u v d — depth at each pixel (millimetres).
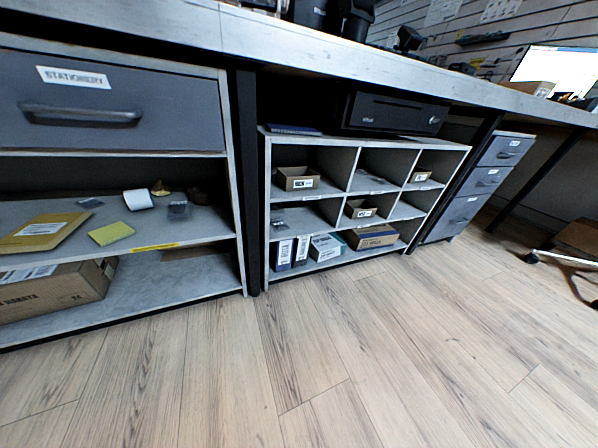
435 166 868
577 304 942
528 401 582
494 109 672
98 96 288
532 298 942
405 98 520
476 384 604
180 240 512
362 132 718
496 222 1414
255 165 450
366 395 550
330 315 744
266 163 467
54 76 261
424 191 931
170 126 341
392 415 520
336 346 651
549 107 726
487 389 596
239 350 608
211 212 644
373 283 906
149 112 320
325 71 367
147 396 496
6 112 264
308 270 824
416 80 451
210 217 618
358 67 386
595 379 657
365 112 481
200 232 549
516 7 1592
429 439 489
